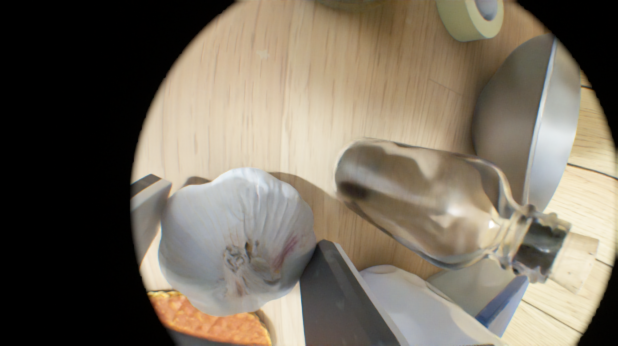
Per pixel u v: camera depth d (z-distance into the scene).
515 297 0.194
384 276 0.128
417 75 0.119
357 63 0.095
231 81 0.069
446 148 0.159
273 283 0.055
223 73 0.066
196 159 0.070
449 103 0.145
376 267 0.146
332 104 0.095
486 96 0.142
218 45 0.061
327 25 0.081
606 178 0.194
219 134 0.072
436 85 0.131
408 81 0.117
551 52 0.092
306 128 0.092
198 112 0.066
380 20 0.094
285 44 0.075
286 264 0.061
